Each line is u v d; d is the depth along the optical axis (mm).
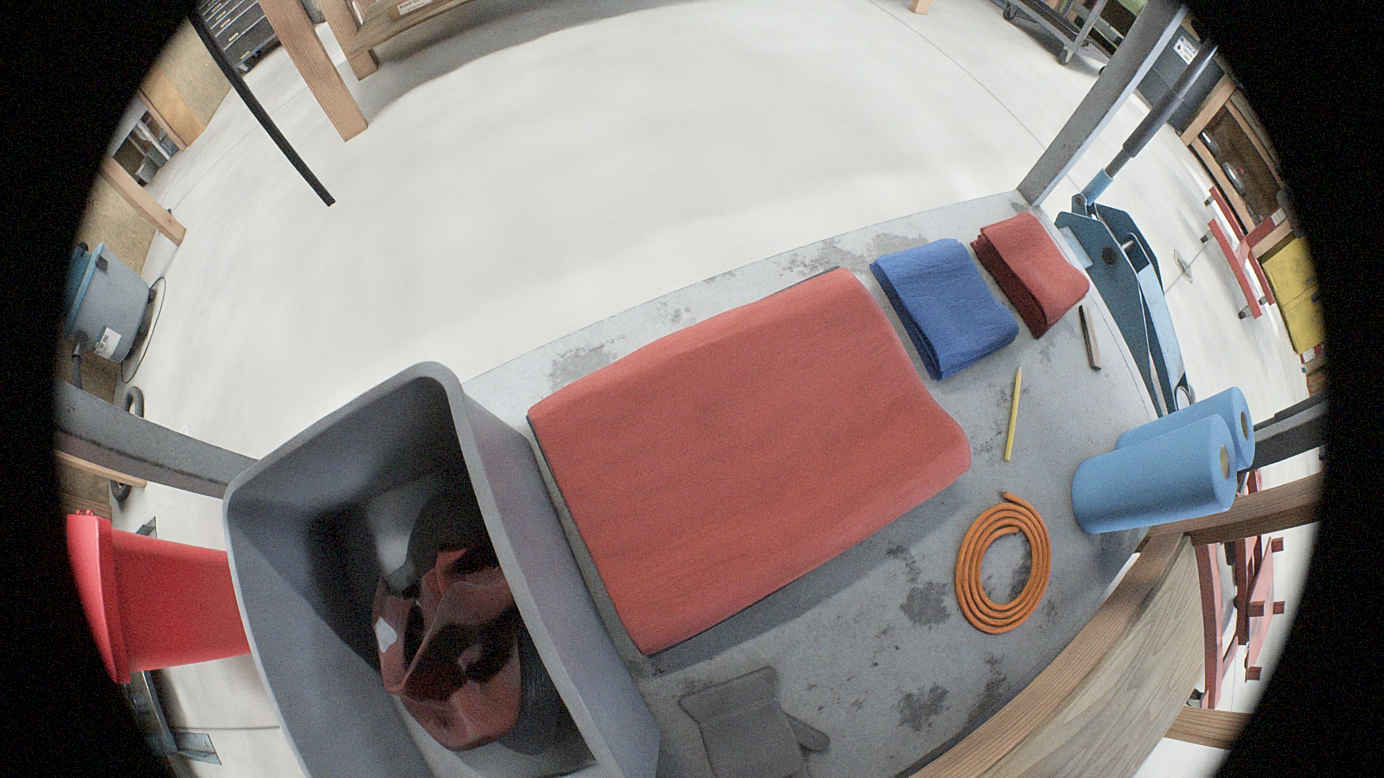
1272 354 826
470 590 327
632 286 730
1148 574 425
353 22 775
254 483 279
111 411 144
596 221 770
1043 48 1299
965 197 828
